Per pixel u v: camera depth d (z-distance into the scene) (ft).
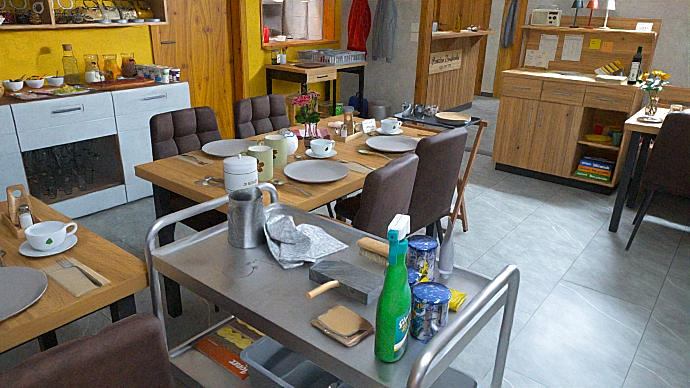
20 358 6.856
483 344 7.359
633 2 12.687
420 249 3.708
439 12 26.994
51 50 11.169
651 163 9.644
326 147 7.358
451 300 3.556
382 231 6.140
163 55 13.698
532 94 13.454
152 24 11.863
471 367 6.893
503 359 3.934
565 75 13.264
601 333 7.668
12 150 9.608
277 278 3.883
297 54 17.163
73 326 7.535
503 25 24.783
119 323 2.925
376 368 2.966
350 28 17.775
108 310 7.932
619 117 13.549
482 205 12.341
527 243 10.460
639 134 10.215
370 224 5.769
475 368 6.876
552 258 9.874
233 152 7.537
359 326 3.245
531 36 14.362
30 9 10.656
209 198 5.979
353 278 3.900
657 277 9.279
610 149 13.906
